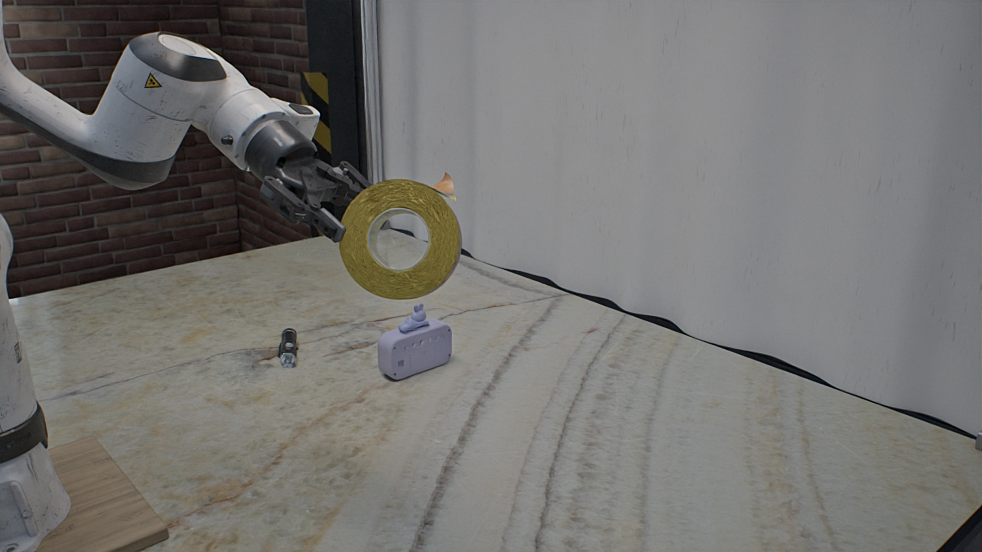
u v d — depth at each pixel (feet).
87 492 3.446
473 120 6.435
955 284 3.995
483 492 3.558
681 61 4.937
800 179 4.541
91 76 11.424
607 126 5.482
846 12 4.141
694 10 4.793
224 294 5.892
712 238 4.939
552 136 5.919
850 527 3.335
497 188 6.340
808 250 4.582
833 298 4.486
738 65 4.580
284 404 4.313
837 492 3.571
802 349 4.731
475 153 6.475
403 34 6.936
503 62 6.017
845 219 4.343
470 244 6.825
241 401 4.343
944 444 3.960
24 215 11.350
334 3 10.454
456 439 3.982
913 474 3.709
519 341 5.117
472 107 6.426
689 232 5.115
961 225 3.912
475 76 6.303
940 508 3.463
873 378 4.355
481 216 6.553
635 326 5.359
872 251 4.223
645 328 5.328
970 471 3.735
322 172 3.159
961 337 4.028
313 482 3.624
